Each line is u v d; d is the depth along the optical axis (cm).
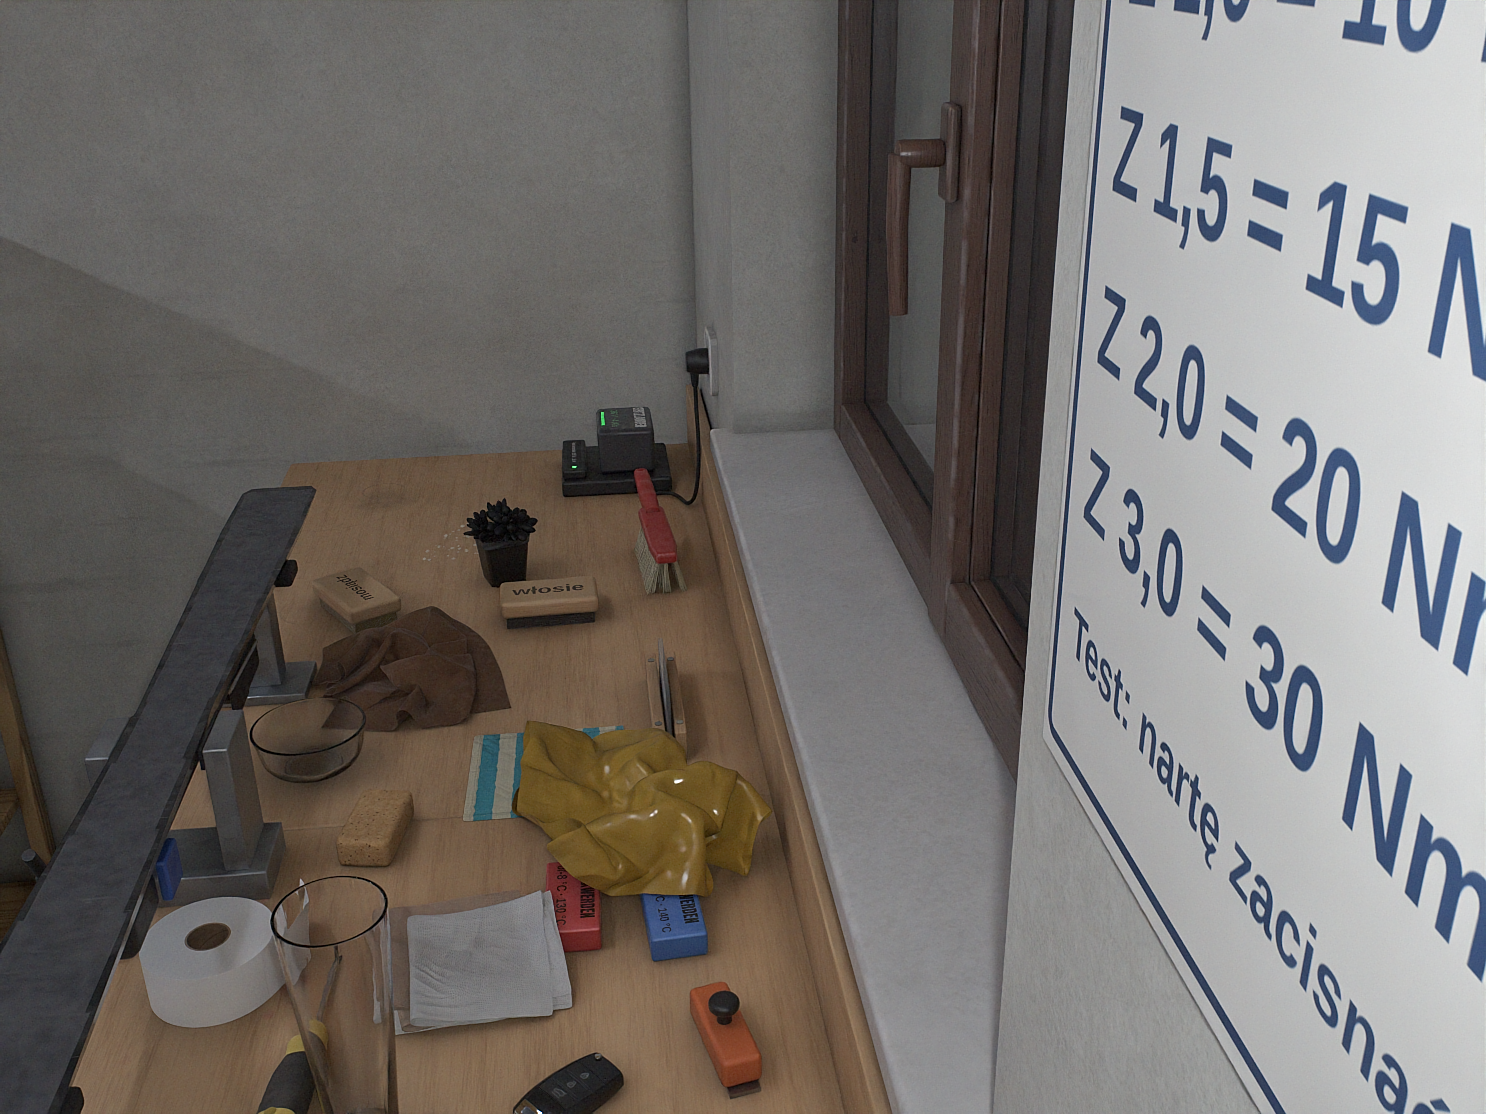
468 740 155.0
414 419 239.5
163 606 247.8
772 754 140.2
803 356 180.3
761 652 151.0
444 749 153.4
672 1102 107.7
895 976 90.2
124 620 248.0
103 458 236.2
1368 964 33.9
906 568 145.6
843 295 172.6
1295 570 36.3
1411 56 30.0
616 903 129.3
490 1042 113.6
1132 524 47.2
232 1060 112.2
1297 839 37.1
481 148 223.4
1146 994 49.8
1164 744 45.6
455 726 157.7
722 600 185.4
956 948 92.6
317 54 215.3
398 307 231.8
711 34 182.8
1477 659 28.9
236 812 127.0
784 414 183.1
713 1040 109.5
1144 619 46.7
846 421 174.3
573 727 157.1
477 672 168.4
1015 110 104.2
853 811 106.7
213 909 121.6
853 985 104.3
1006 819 105.5
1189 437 42.3
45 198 219.1
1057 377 55.3
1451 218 28.9
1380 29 31.1
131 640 249.6
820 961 114.6
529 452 236.9
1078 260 52.2
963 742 115.3
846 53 161.4
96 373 230.5
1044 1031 62.3
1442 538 29.9
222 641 142.0
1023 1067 66.0
